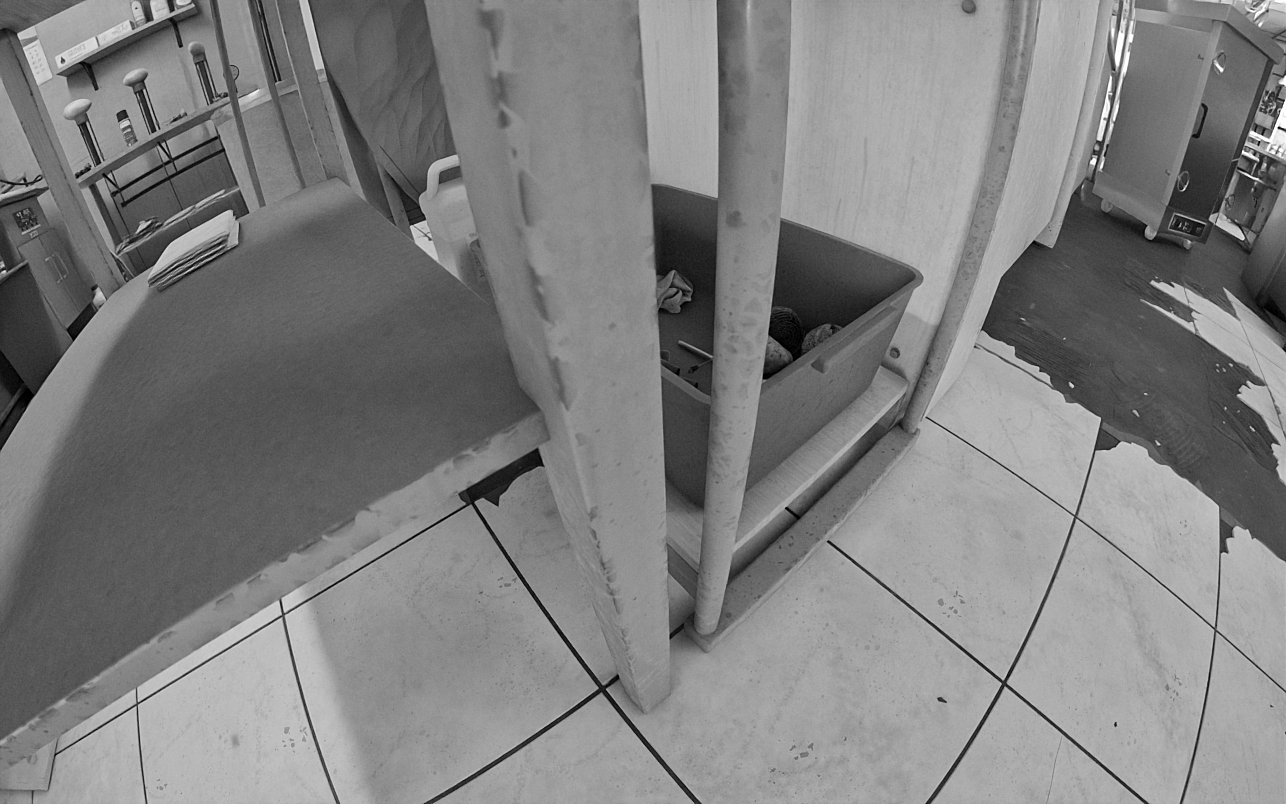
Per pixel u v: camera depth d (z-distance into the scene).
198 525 0.118
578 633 0.496
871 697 0.407
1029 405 0.691
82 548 0.109
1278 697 0.205
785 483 0.482
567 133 0.084
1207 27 0.660
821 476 0.629
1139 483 0.528
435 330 0.191
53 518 0.121
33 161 0.939
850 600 0.491
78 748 0.301
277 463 0.138
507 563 0.568
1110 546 0.466
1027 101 0.318
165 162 1.420
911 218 0.508
